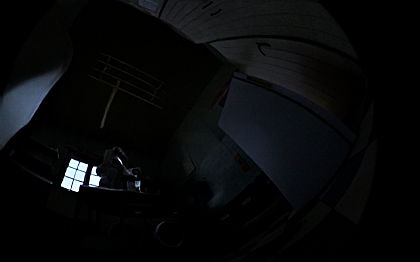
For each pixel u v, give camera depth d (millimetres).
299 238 136
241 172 1475
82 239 536
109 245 450
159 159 3493
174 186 2525
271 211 715
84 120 2073
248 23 484
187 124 2887
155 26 1553
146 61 1960
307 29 174
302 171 349
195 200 1814
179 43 1934
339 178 146
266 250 232
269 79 1430
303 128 348
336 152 192
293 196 373
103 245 426
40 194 446
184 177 2365
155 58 1985
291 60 661
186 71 2369
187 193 2140
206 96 2636
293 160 399
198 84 2648
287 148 432
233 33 715
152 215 1383
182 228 1384
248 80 619
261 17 353
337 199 93
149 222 1268
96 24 1028
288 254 110
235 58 1543
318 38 156
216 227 1422
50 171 987
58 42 82
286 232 250
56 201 578
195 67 2372
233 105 775
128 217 1152
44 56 60
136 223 1149
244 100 676
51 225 359
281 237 243
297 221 256
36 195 389
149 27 1530
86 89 1744
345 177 105
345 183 91
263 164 569
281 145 465
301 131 359
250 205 902
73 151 1738
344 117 421
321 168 258
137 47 1716
